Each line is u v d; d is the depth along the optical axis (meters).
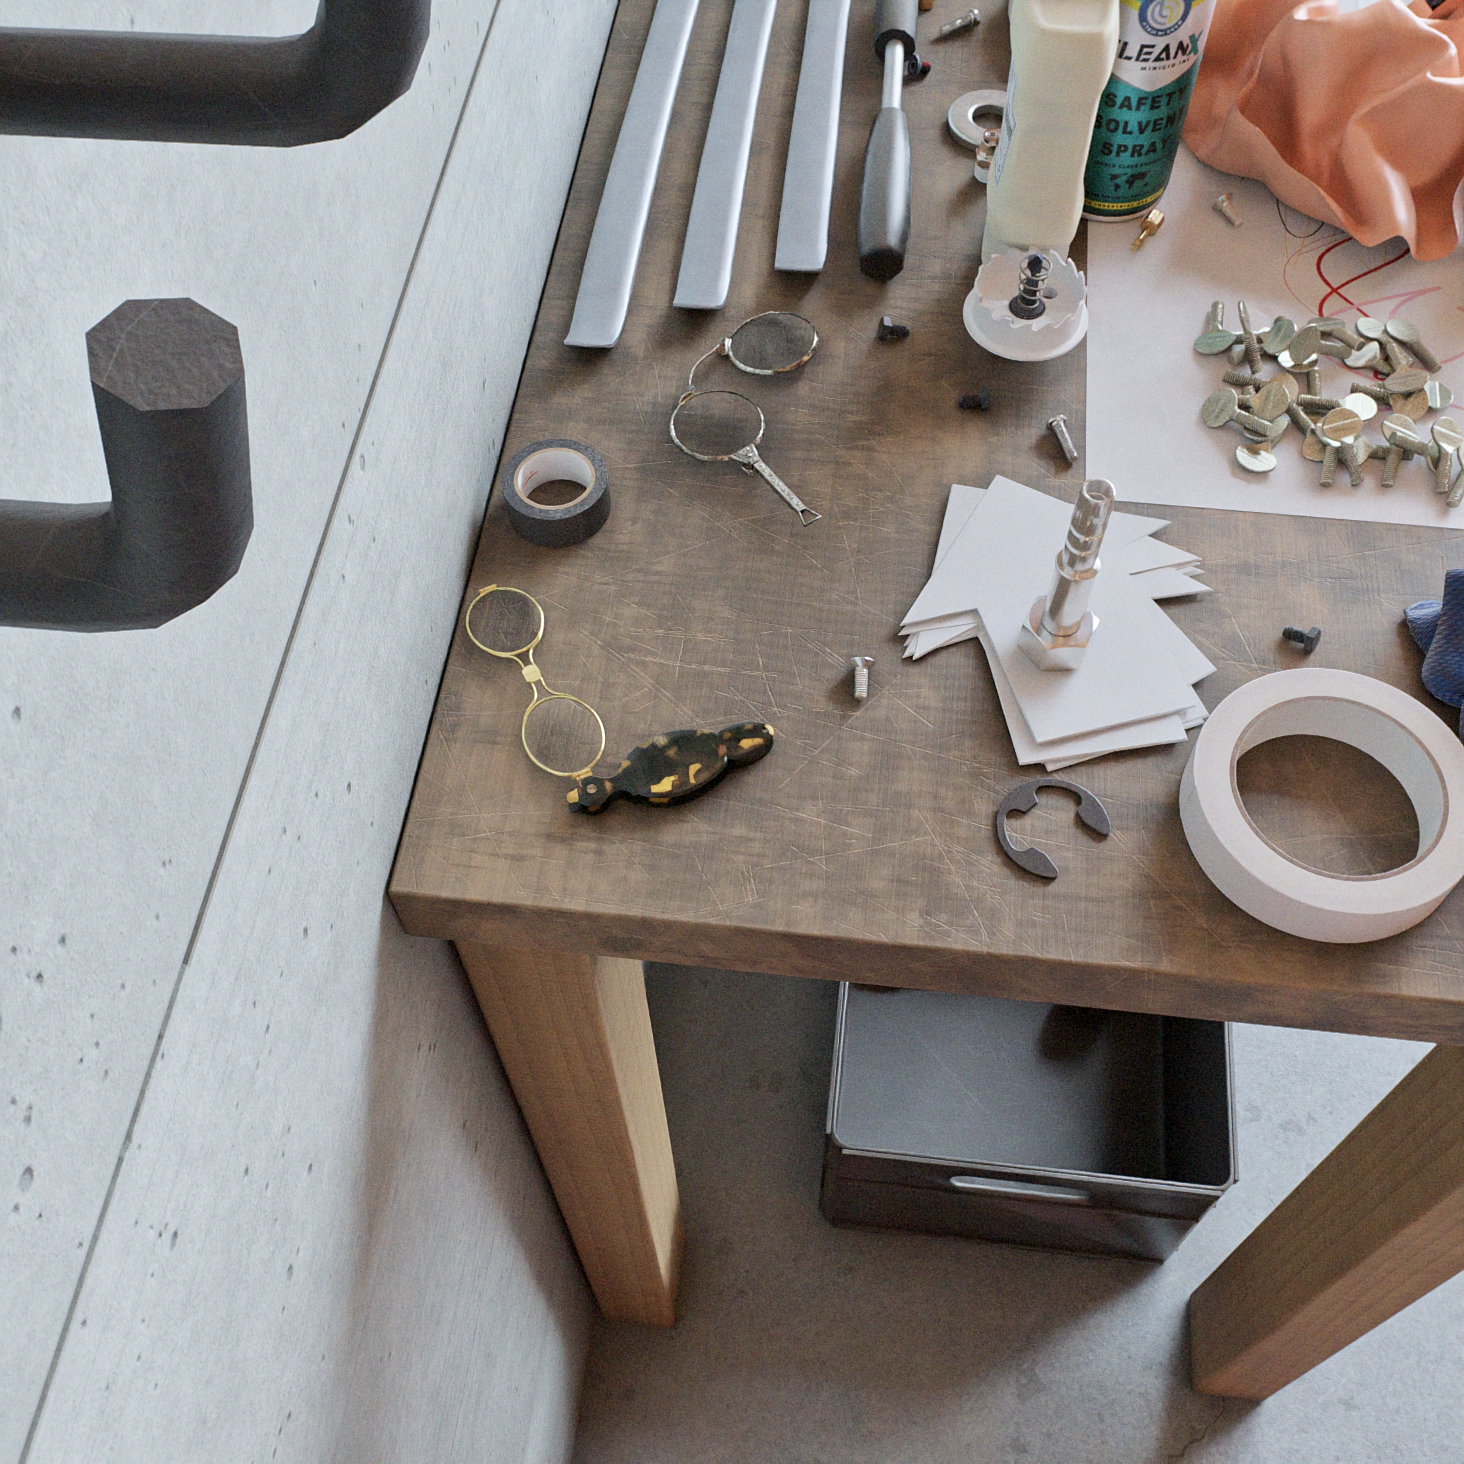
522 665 0.657
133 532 0.115
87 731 0.366
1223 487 0.709
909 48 0.858
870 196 0.779
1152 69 0.724
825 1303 1.348
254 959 0.483
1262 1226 1.145
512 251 0.719
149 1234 0.426
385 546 0.574
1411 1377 1.311
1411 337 0.749
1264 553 0.690
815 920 0.601
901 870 0.612
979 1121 1.422
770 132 0.841
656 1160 1.067
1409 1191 0.868
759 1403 1.307
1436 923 0.597
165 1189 0.433
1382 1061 1.453
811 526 0.701
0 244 0.312
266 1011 0.498
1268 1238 1.127
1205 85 0.831
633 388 0.746
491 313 0.692
